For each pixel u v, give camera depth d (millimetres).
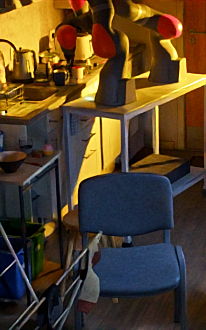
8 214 5141
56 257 5217
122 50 5099
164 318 4444
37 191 5395
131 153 6860
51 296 2555
